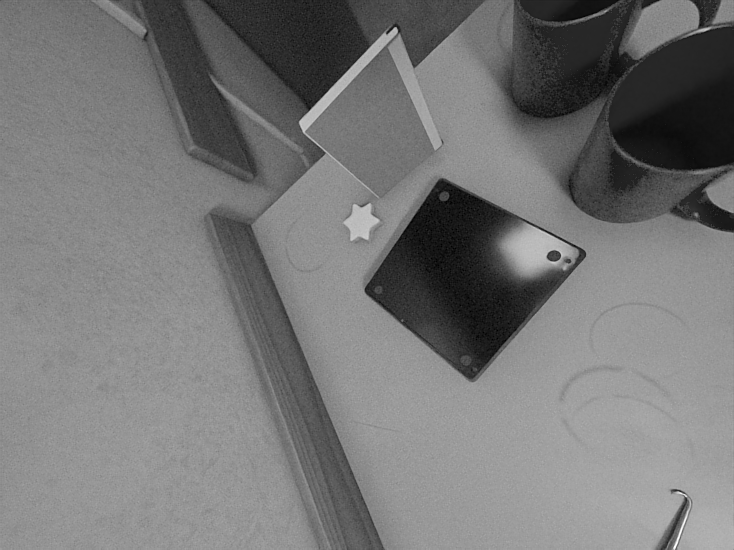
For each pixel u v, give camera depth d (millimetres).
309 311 369
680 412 204
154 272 280
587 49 186
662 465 207
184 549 188
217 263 355
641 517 210
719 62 156
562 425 236
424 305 278
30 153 249
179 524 193
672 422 206
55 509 156
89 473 173
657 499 207
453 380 279
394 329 312
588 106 243
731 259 198
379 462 309
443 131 302
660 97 188
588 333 232
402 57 192
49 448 166
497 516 253
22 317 187
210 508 211
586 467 227
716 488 194
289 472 278
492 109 280
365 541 285
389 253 299
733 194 200
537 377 247
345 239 351
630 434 216
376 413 315
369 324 327
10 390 166
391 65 194
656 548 205
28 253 208
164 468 203
